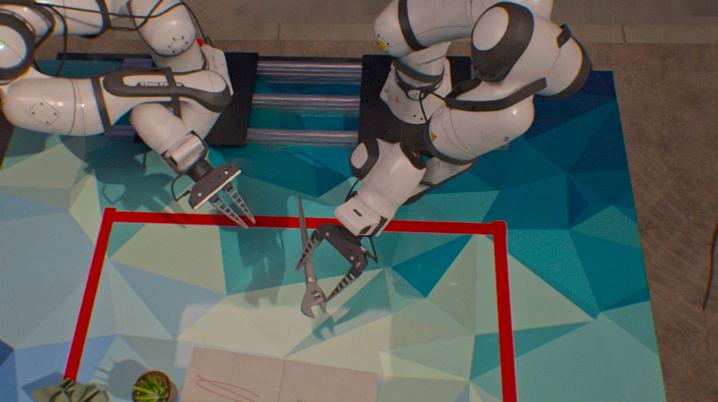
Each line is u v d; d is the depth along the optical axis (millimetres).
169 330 1281
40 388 1240
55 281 1341
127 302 1312
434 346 1241
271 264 1336
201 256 1351
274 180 1427
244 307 1296
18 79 1044
